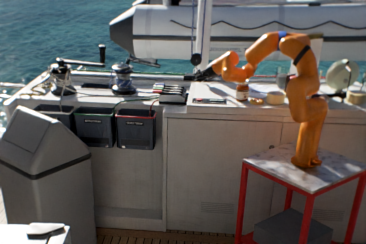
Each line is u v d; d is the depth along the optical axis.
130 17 3.737
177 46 3.737
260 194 2.712
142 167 2.848
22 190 2.353
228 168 2.654
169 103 2.643
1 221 3.018
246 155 2.603
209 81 2.952
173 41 3.716
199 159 2.647
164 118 2.551
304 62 2.032
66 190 2.422
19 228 1.417
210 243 2.811
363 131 2.468
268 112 2.475
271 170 2.145
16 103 2.729
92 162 2.871
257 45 2.172
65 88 2.762
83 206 2.557
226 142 2.579
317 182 2.043
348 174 2.112
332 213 2.715
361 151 2.521
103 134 2.643
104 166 2.875
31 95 2.715
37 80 3.038
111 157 2.839
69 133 2.313
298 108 2.020
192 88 2.775
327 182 2.043
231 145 2.584
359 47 3.604
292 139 2.529
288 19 3.593
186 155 2.644
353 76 2.616
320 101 2.057
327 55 3.686
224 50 3.720
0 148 2.384
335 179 2.069
